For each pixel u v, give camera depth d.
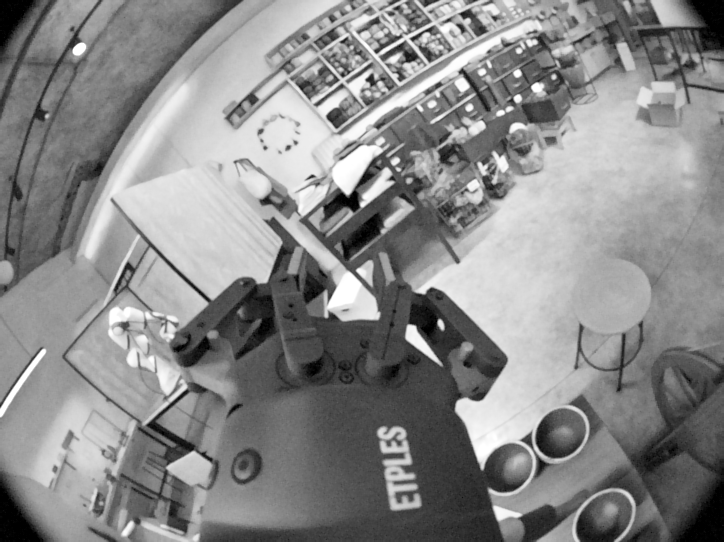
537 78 2.268
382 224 2.069
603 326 0.579
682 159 0.824
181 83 2.236
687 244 0.665
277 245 2.281
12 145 0.631
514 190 2.113
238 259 1.600
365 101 2.484
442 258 2.177
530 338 1.178
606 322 0.578
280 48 2.253
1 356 0.874
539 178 1.966
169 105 2.335
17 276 1.430
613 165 1.378
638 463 0.386
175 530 0.531
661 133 1.060
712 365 0.165
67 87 0.905
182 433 2.873
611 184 1.314
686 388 0.259
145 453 1.855
